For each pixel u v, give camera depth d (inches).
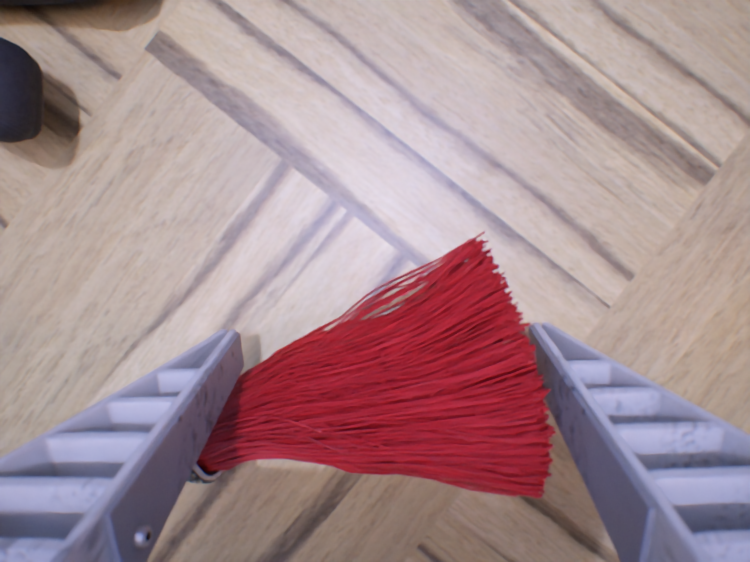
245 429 5.45
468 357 4.70
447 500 6.44
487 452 4.71
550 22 6.39
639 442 3.52
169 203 6.47
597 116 6.39
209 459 5.57
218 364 4.80
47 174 6.49
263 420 5.42
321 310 6.45
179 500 6.49
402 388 4.94
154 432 3.64
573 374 4.27
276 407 5.46
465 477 4.93
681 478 3.01
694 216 6.38
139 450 3.44
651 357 6.40
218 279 6.47
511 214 6.41
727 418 6.39
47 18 6.48
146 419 4.13
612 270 6.40
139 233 6.48
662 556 2.75
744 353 6.38
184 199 6.47
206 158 6.46
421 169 6.43
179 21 6.46
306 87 6.44
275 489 6.47
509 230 6.41
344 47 6.43
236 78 6.45
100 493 3.12
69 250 6.49
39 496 3.14
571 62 6.39
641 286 6.40
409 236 6.43
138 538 3.18
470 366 4.66
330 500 6.46
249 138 6.45
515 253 6.42
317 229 6.45
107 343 6.49
